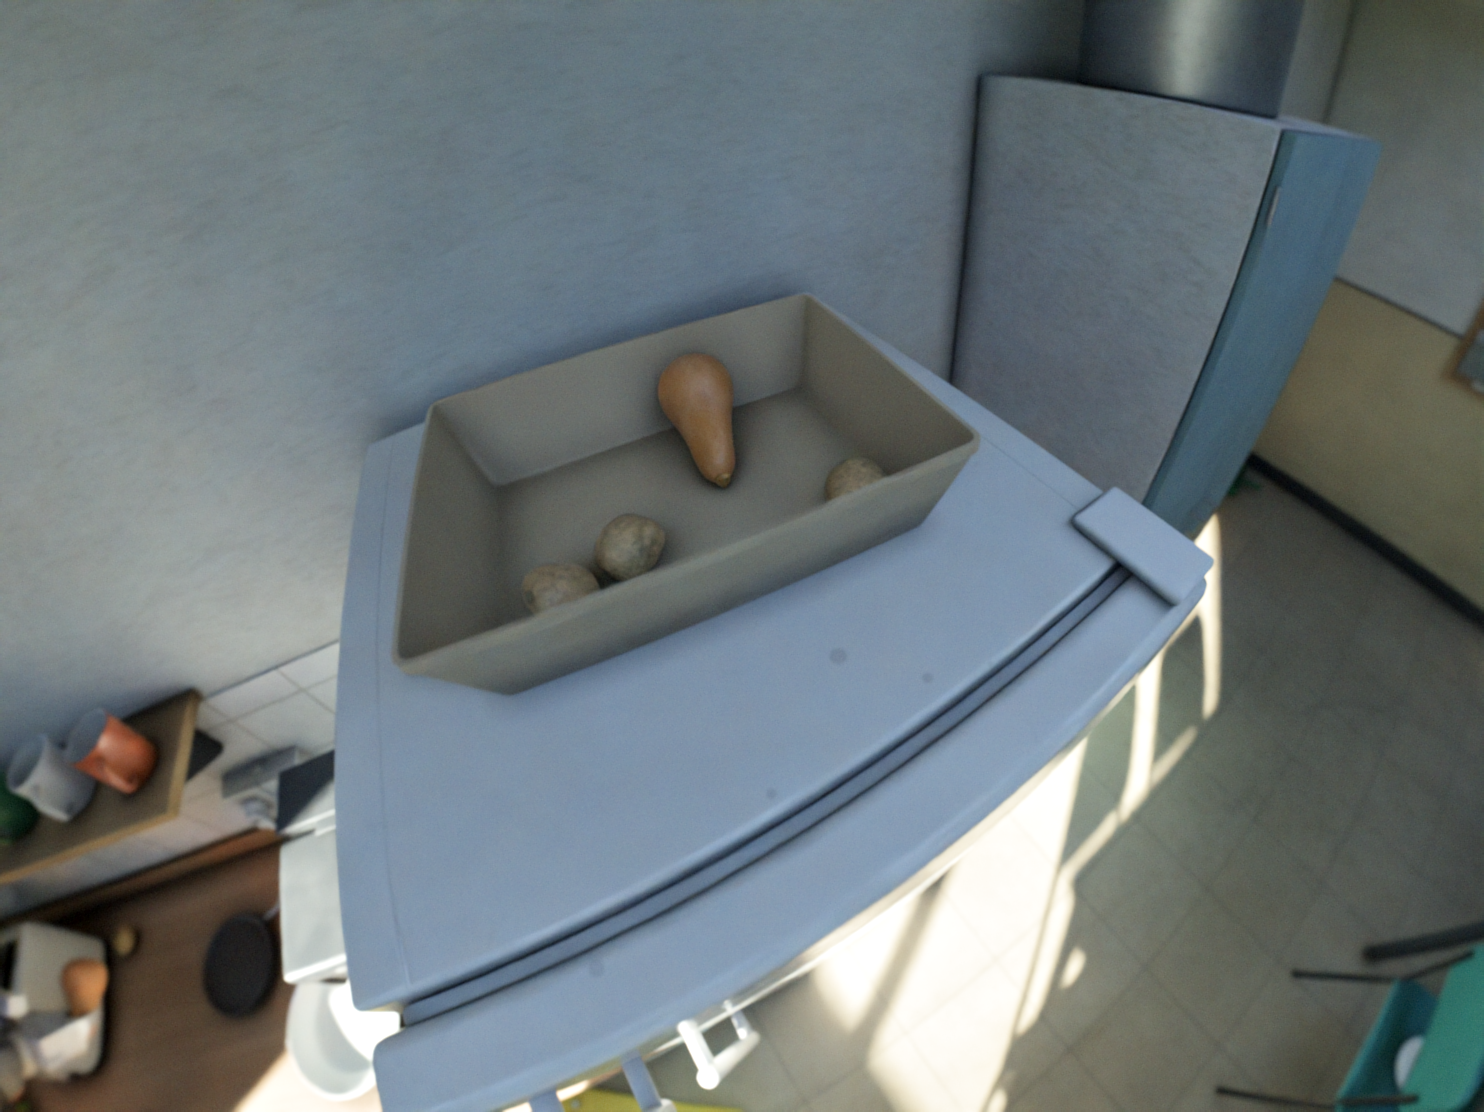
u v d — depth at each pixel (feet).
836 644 1.055
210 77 0.888
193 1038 1.128
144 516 1.236
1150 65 1.814
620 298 2.050
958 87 2.365
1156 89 1.849
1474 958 1.526
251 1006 1.366
